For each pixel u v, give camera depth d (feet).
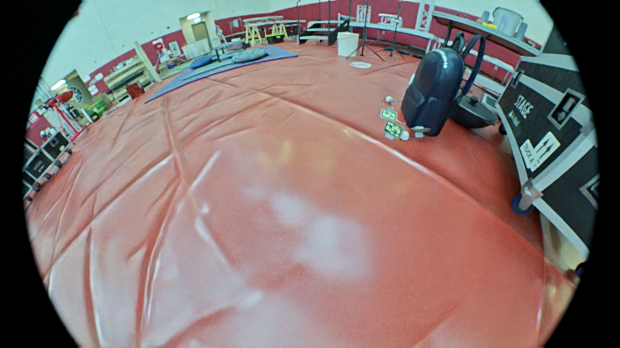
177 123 2.738
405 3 11.386
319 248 1.166
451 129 2.210
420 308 0.793
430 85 1.574
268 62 5.781
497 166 1.617
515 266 0.752
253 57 6.058
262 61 5.947
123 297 0.723
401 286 0.923
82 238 0.986
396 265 1.030
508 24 1.423
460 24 2.759
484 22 2.014
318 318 0.838
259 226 1.296
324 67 4.573
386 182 1.540
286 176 1.640
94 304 0.548
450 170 1.606
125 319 0.597
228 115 2.642
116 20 7.556
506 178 1.456
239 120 2.471
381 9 13.782
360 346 0.689
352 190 1.499
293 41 13.925
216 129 2.355
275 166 1.738
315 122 2.281
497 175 1.505
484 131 2.254
